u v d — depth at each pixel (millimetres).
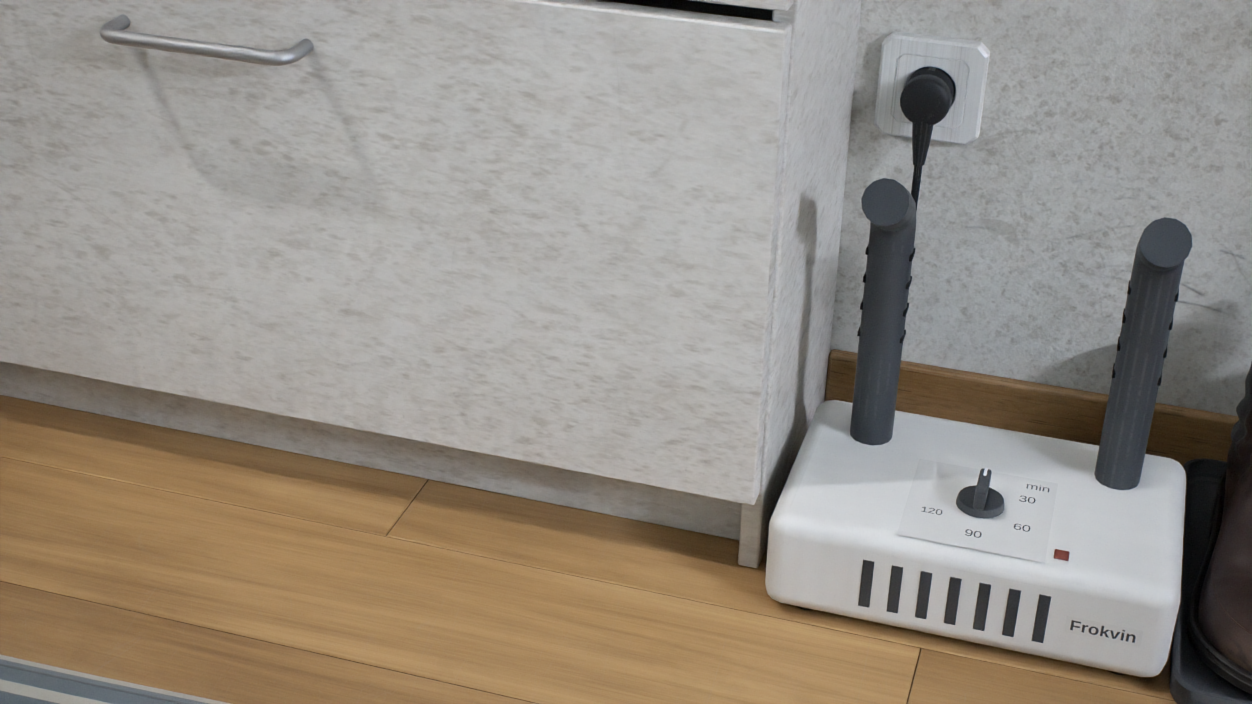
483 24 1101
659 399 1198
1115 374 1186
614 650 1184
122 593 1228
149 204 1251
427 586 1243
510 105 1123
